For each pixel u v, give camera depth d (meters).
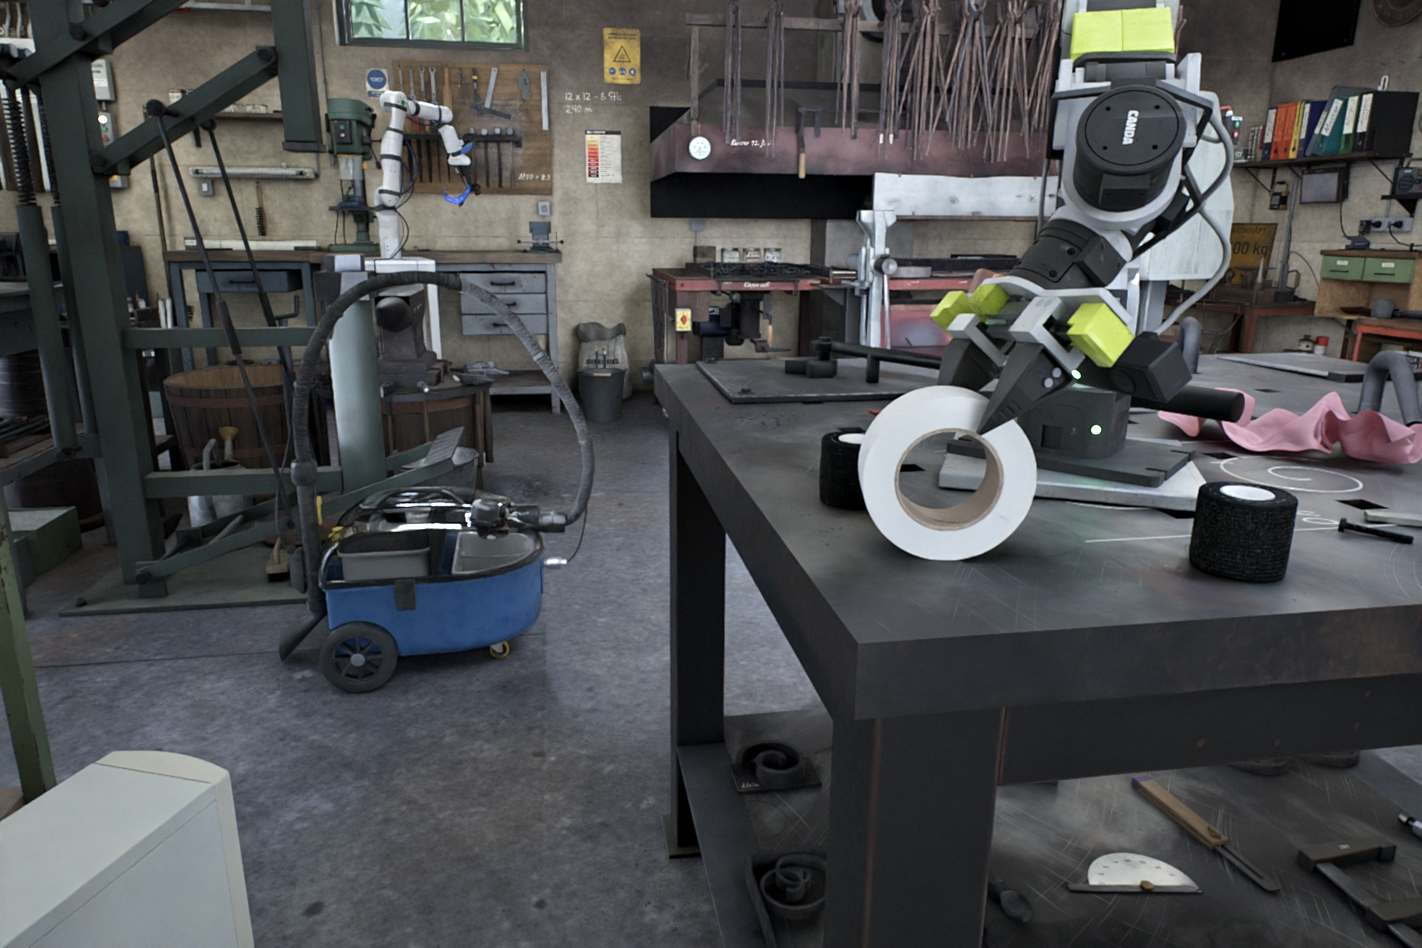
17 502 3.034
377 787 1.725
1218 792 1.383
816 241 5.637
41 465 2.562
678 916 1.409
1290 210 5.870
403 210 5.326
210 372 3.629
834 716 0.599
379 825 1.616
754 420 1.029
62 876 0.967
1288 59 5.854
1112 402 0.762
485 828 1.610
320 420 3.545
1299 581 0.570
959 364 0.620
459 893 1.454
